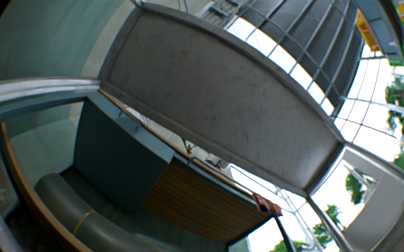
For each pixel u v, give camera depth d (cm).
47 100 25.8
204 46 45.3
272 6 298.2
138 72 47.8
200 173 69.4
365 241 20.6
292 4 282.5
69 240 11.0
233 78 48.7
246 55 45.6
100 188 64.3
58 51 40.6
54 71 46.7
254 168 54.8
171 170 73.8
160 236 72.7
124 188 62.8
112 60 44.1
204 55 46.3
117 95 46.6
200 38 44.3
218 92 50.2
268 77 48.2
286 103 50.8
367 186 39.1
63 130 73.7
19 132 28.2
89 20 48.0
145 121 99.1
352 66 304.9
